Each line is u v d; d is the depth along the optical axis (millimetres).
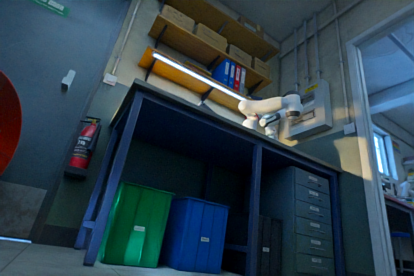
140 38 2063
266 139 1531
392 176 4006
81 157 1445
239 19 2509
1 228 1290
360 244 1619
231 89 2099
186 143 1689
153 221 1150
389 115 4343
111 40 1936
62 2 1826
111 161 1652
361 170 1770
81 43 1813
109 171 1627
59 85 1648
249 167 1976
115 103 1784
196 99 2196
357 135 1883
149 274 923
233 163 1942
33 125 1502
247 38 2542
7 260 762
